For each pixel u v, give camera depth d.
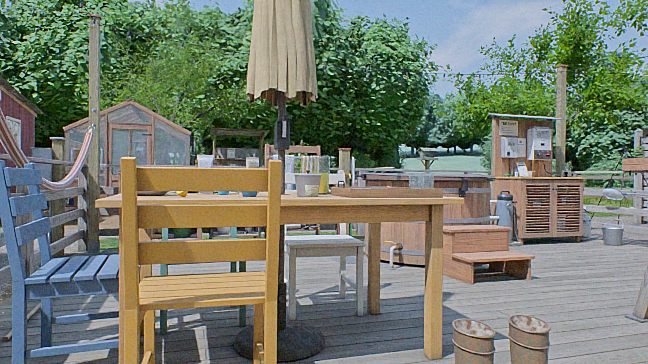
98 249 4.669
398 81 43.565
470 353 1.303
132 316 1.276
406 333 2.335
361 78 43.898
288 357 1.955
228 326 2.419
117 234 4.871
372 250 2.643
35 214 1.989
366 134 44.724
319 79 41.073
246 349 2.002
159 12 37.500
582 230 5.759
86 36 36.020
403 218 1.967
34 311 2.564
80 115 36.702
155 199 1.605
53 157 4.341
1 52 35.508
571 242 5.796
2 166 1.601
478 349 1.292
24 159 2.595
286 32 2.020
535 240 5.954
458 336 1.331
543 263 4.325
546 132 6.060
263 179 1.340
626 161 5.575
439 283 2.004
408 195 1.940
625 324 2.521
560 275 3.788
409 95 45.671
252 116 37.991
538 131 6.021
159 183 1.270
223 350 2.083
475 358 1.296
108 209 4.841
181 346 2.127
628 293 3.205
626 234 6.723
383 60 44.381
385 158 46.693
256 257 1.377
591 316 2.656
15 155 2.512
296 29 2.033
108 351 2.058
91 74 4.612
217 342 2.183
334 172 42.957
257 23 2.077
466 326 1.410
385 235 4.238
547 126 6.223
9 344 2.133
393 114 44.221
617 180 47.451
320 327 2.423
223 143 41.196
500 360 1.999
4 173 1.601
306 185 1.899
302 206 1.830
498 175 5.990
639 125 49.154
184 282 1.591
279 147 2.116
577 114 18.598
